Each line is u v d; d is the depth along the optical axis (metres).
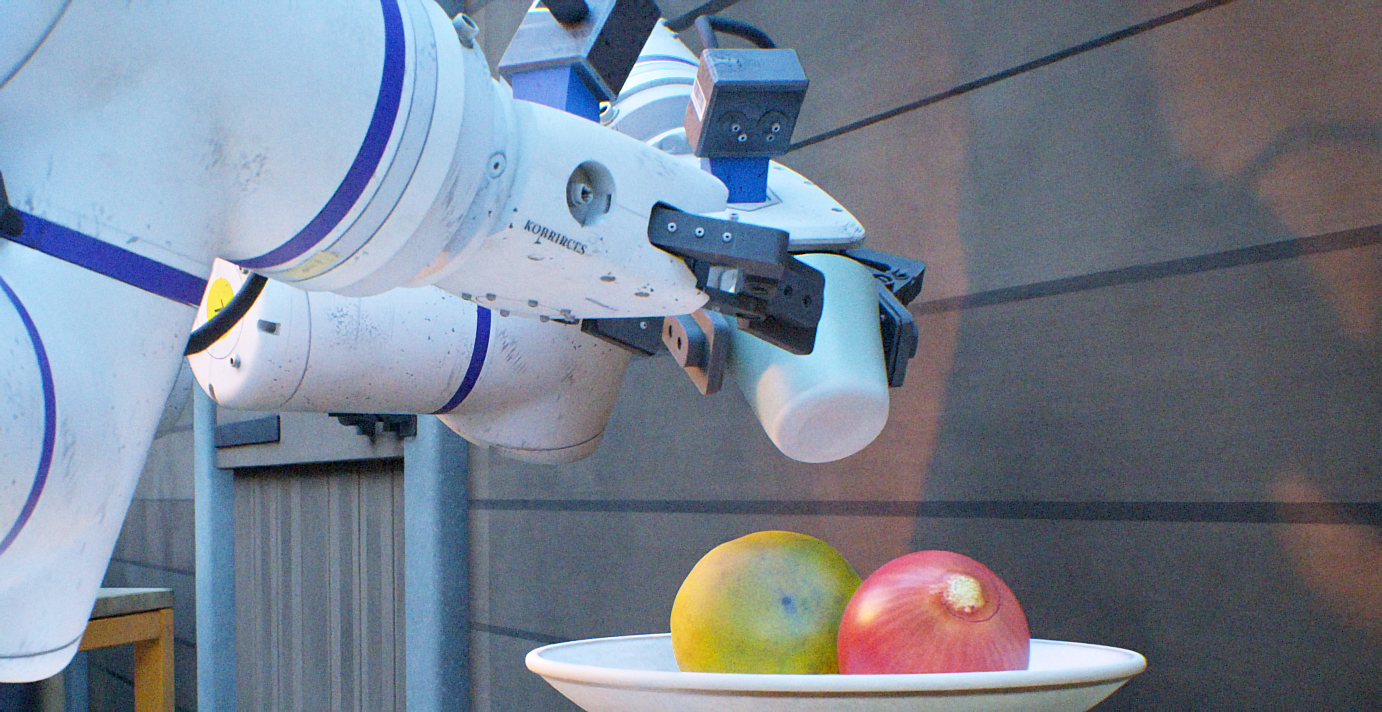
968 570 0.750
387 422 2.026
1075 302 1.013
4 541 0.523
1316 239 0.854
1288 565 0.874
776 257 0.690
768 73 0.871
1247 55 0.892
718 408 1.398
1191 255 0.929
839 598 0.806
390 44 0.605
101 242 0.557
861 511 1.217
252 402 1.013
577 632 1.653
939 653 0.742
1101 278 0.993
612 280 0.691
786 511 1.307
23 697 3.042
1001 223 1.072
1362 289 0.830
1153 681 0.961
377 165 0.608
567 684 0.748
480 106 0.635
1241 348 0.899
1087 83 1.000
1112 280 0.985
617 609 1.573
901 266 0.910
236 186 0.589
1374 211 0.823
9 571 0.555
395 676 2.143
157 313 0.576
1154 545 0.959
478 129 0.634
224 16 0.560
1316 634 0.859
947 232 1.122
